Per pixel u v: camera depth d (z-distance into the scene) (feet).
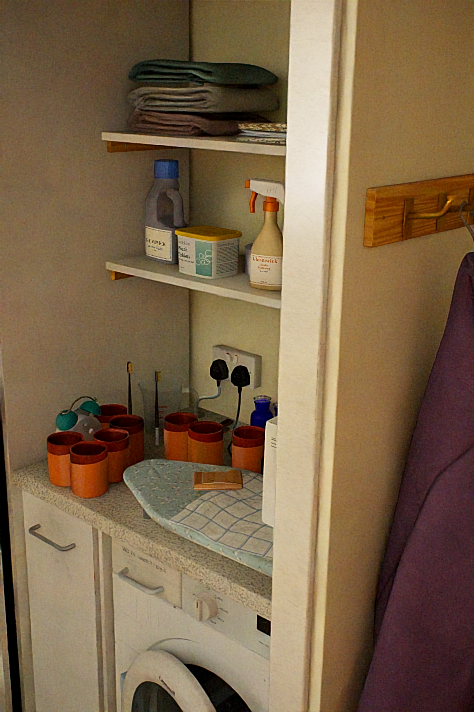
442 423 4.001
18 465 6.582
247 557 5.103
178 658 6.002
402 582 4.118
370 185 3.635
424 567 4.074
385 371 4.057
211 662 5.766
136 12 6.514
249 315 7.243
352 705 4.533
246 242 7.092
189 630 5.801
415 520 4.141
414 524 4.143
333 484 3.921
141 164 6.866
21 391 6.457
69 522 6.295
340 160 3.510
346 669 4.397
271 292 5.902
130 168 6.790
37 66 5.977
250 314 7.233
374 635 4.460
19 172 6.047
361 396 3.942
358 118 3.470
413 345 4.207
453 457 3.982
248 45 6.650
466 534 4.014
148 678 5.786
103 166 6.587
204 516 5.543
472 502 3.984
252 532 5.356
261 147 5.523
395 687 4.193
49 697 7.044
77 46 6.186
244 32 6.649
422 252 4.081
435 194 3.953
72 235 6.505
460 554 4.039
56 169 6.273
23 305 6.308
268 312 7.095
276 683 4.366
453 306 3.951
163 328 7.440
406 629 4.143
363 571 4.312
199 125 6.103
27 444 6.604
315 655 4.213
